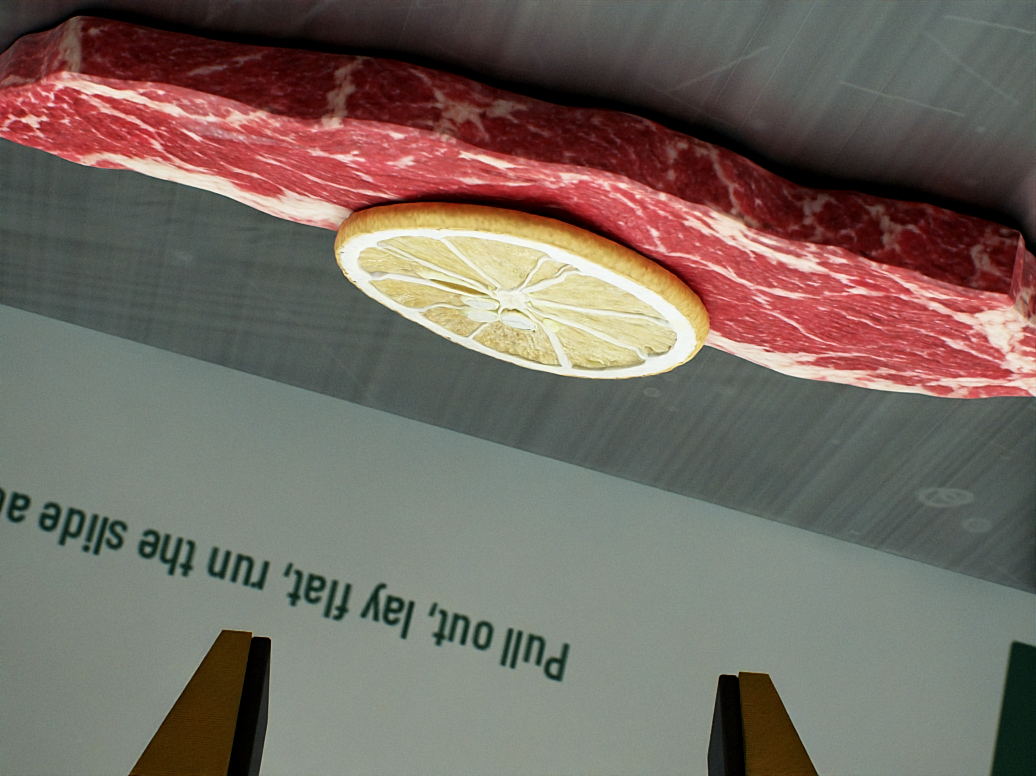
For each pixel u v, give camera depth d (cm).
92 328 43.6
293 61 33.6
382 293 37.0
